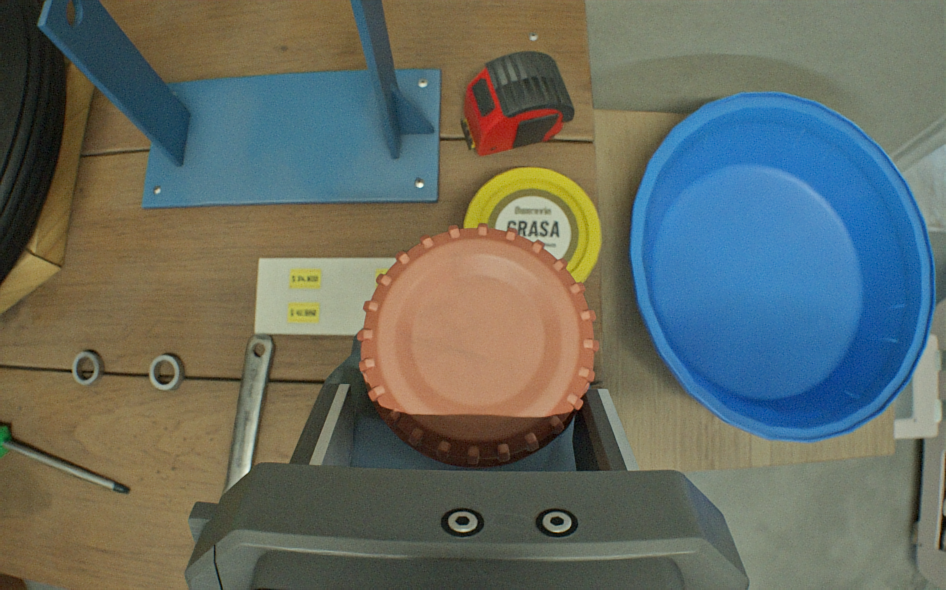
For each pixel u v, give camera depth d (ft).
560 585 0.388
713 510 0.479
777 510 4.407
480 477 0.467
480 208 1.638
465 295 0.615
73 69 1.763
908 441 4.494
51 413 1.731
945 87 2.560
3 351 1.759
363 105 1.873
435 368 0.603
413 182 1.834
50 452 1.710
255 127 1.860
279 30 1.946
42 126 1.510
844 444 2.555
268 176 1.834
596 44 2.577
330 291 1.803
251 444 1.701
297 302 1.793
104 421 1.732
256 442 1.712
